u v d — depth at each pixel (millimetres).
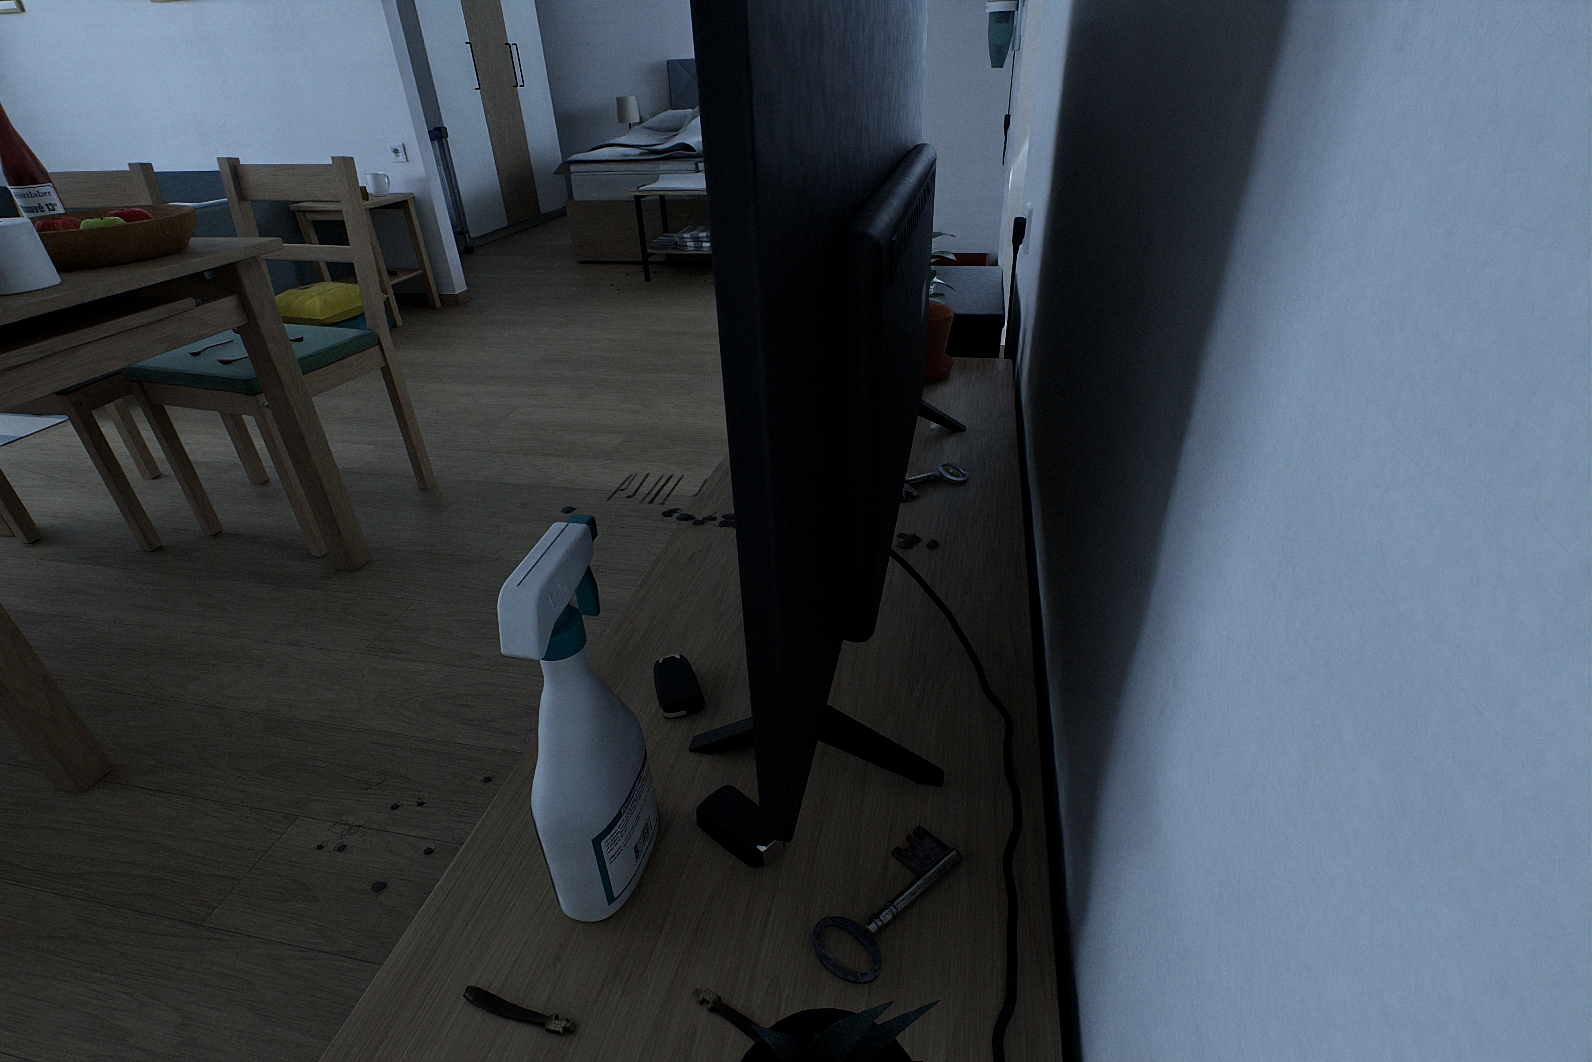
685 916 544
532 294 4209
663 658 759
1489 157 158
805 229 413
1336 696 201
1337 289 219
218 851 1204
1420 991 158
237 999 1007
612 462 2354
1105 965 425
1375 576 188
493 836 608
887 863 574
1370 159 206
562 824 487
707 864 579
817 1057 346
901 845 587
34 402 1812
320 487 1760
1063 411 786
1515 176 150
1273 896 228
